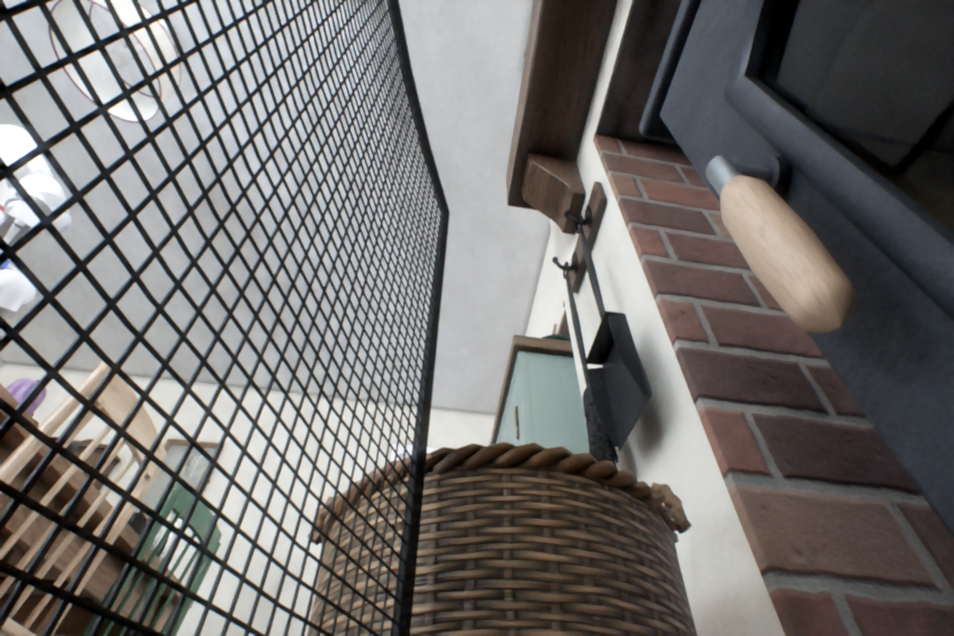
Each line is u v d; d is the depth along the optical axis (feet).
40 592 4.100
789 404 1.512
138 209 0.311
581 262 2.791
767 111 0.822
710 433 1.391
